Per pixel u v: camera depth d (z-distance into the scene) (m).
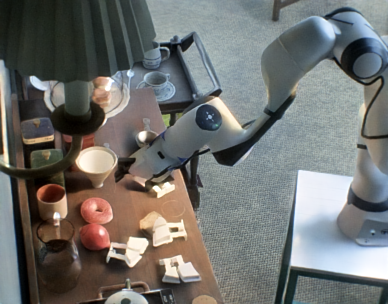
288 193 3.552
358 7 4.919
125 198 2.220
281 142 3.834
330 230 2.213
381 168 1.943
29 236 1.988
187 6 4.828
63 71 0.621
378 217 2.136
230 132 1.857
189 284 1.986
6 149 2.118
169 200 2.221
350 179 2.386
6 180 1.857
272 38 4.579
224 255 3.243
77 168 2.288
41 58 0.618
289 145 3.819
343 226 2.206
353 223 2.169
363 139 2.045
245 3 4.889
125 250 2.067
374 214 2.132
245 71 4.299
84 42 0.613
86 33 0.612
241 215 3.430
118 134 2.441
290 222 2.528
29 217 2.044
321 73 4.318
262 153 3.763
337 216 2.259
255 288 3.113
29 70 0.629
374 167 2.067
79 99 0.715
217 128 1.787
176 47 3.130
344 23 1.791
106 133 2.442
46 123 2.267
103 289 1.910
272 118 1.827
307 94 4.157
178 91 2.937
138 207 2.194
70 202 2.197
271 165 3.697
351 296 3.099
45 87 2.912
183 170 3.283
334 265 2.111
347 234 2.198
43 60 0.618
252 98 4.107
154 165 1.832
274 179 3.622
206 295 1.951
